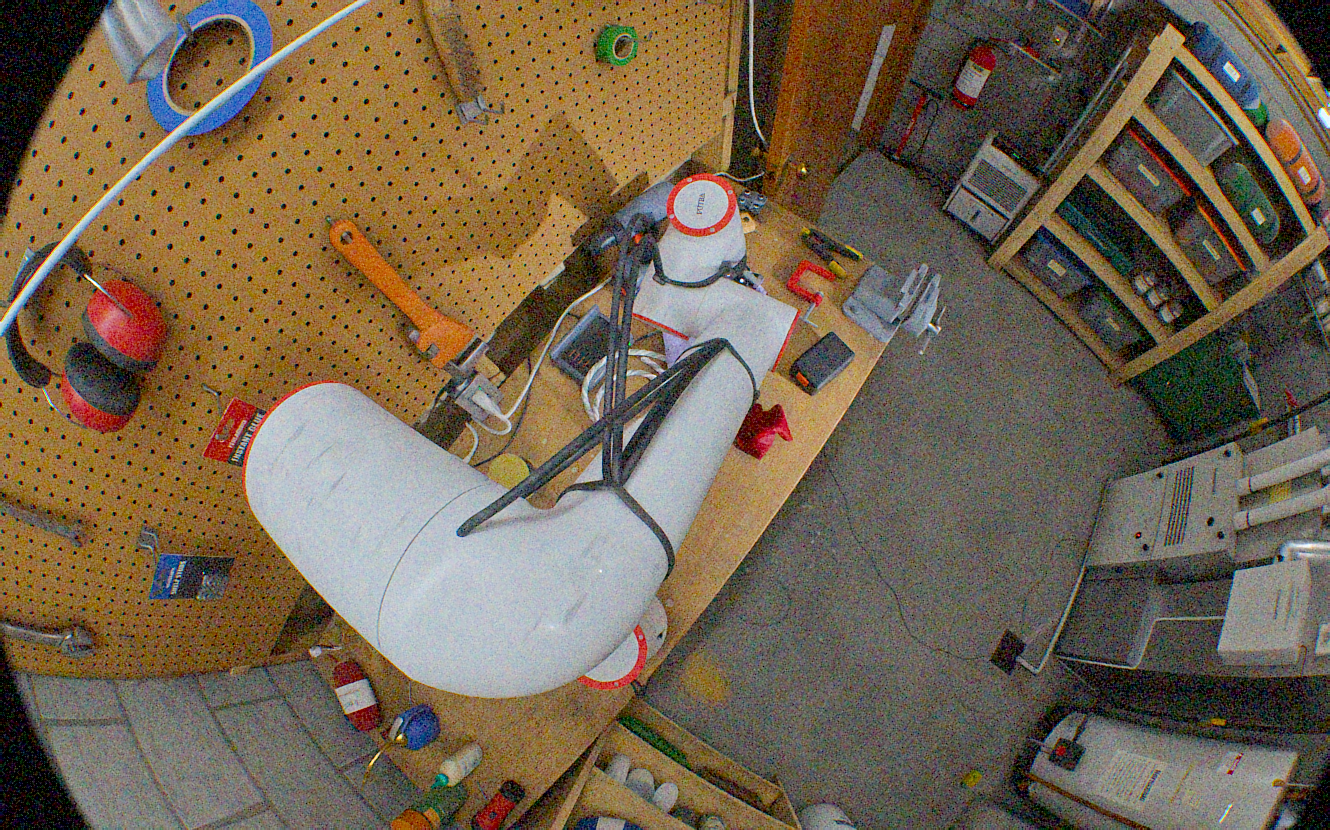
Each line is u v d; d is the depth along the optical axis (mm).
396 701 648
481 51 315
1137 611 1048
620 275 234
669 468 249
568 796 598
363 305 418
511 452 802
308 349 375
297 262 304
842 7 621
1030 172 1503
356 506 156
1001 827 961
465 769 551
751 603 1542
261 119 174
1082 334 1849
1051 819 1044
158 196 120
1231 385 1089
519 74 378
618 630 191
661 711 1420
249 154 186
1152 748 628
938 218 2111
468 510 173
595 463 251
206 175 157
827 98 946
